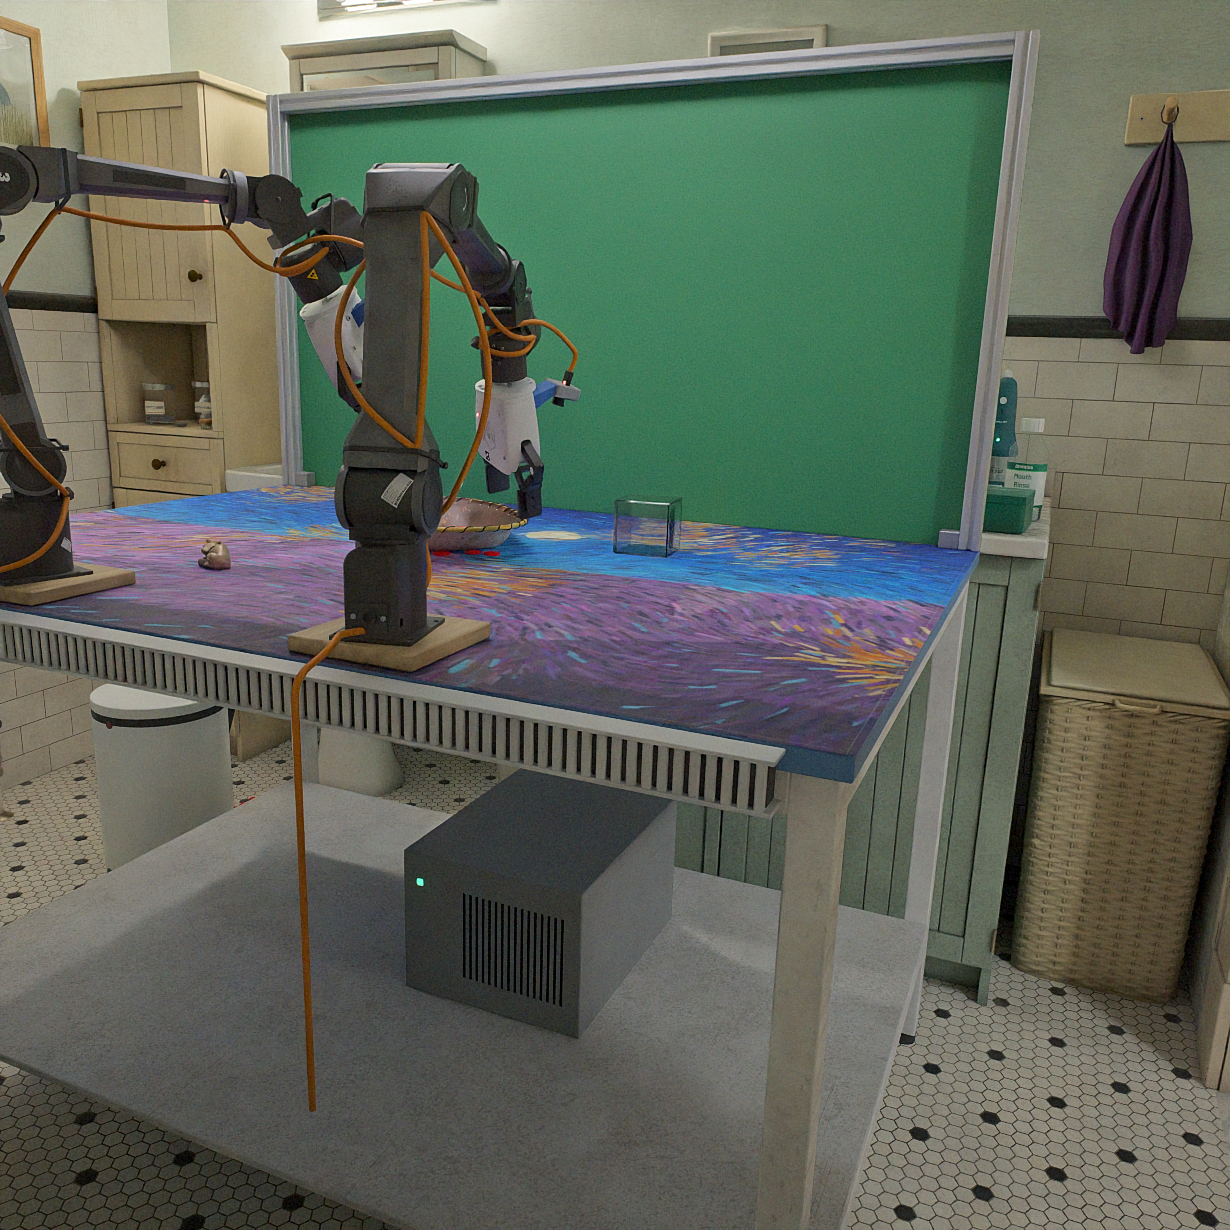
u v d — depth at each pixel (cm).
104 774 209.2
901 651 102.5
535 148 177.2
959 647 161.3
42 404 264.2
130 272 267.3
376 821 203.8
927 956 197.7
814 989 81.0
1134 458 217.0
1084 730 186.2
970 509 158.4
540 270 181.4
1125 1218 143.5
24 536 112.3
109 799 209.8
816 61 154.4
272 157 195.3
